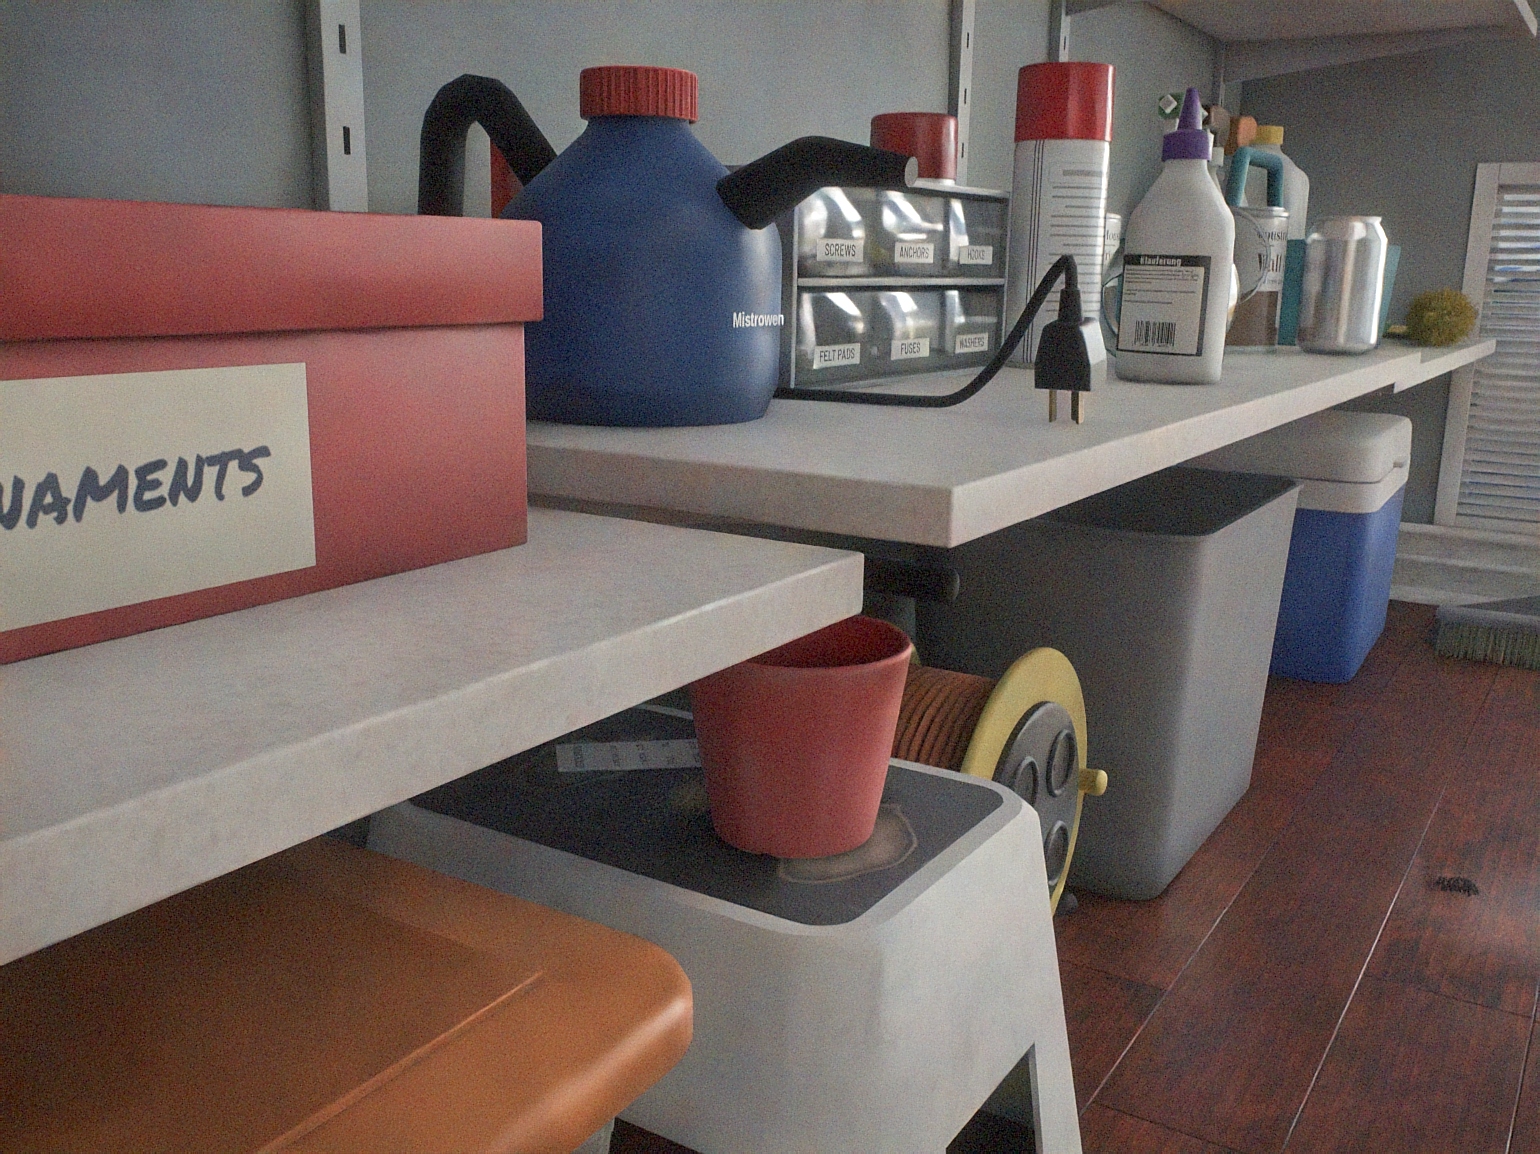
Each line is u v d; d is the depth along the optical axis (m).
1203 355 0.846
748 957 0.575
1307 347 1.201
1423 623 2.005
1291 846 1.219
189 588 0.341
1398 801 1.327
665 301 0.572
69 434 0.310
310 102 0.720
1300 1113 0.838
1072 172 0.926
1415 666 1.784
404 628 0.342
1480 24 1.837
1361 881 1.151
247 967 0.441
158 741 0.260
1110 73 0.923
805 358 0.798
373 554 0.391
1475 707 1.620
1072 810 1.009
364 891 0.503
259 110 0.696
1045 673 0.947
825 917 0.587
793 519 0.479
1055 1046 0.725
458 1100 0.380
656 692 0.356
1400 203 2.080
